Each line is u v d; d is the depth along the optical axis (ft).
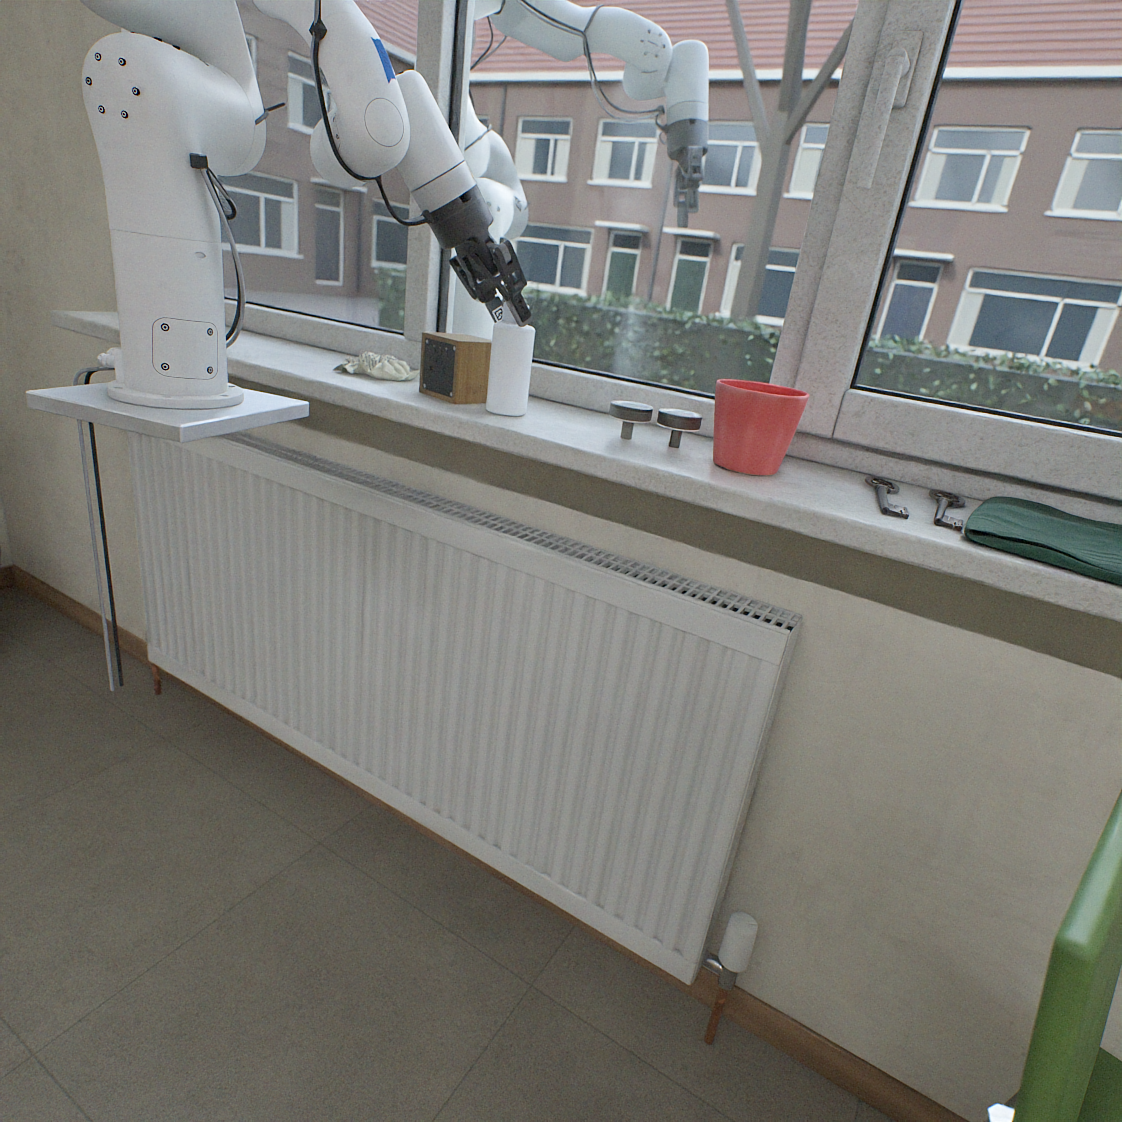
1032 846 2.799
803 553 2.969
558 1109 3.275
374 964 3.824
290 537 4.175
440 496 3.775
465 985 3.779
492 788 3.833
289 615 4.372
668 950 3.479
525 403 3.201
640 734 3.236
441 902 4.249
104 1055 3.240
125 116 1.972
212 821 4.601
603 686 3.280
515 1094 3.311
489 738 3.757
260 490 4.204
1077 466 2.551
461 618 3.627
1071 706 2.605
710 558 3.190
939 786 2.926
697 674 3.021
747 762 2.988
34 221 5.292
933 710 2.861
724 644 2.898
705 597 3.015
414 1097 3.244
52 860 4.171
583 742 3.426
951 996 3.134
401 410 3.168
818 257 2.873
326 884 4.262
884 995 3.303
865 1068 3.427
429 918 4.135
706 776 3.110
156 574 5.060
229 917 3.974
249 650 4.715
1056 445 2.567
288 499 4.092
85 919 3.850
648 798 3.322
